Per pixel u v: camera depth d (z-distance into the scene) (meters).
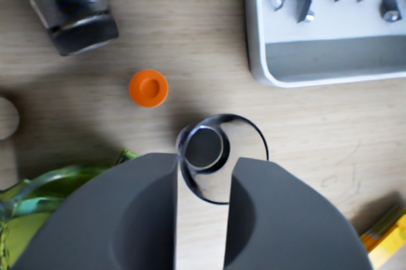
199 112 0.227
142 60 0.214
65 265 0.059
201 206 0.236
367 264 0.062
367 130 0.262
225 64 0.228
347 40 0.245
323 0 0.237
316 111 0.249
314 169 0.254
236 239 0.101
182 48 0.219
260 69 0.208
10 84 0.197
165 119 0.222
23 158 0.204
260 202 0.082
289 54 0.235
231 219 0.106
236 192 0.099
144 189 0.089
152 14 0.212
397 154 0.272
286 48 0.234
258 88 0.236
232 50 0.228
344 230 0.072
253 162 0.119
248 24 0.219
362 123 0.260
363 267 0.061
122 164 0.109
